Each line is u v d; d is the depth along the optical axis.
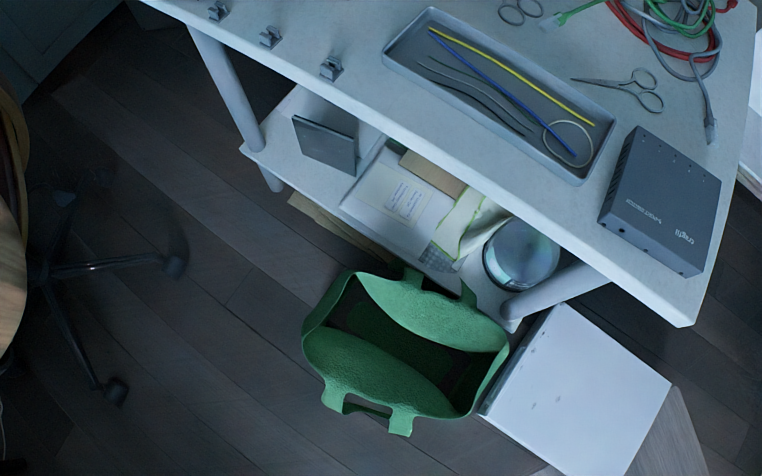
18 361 0.907
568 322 0.895
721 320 0.979
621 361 0.864
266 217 1.074
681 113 0.365
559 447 0.809
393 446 0.903
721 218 0.329
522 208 0.338
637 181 0.311
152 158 1.130
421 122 0.355
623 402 0.834
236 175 1.111
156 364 0.954
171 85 1.211
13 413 0.893
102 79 1.229
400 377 0.720
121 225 1.067
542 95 0.362
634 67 0.382
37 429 0.885
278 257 1.041
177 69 1.231
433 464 0.889
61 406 0.909
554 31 0.393
